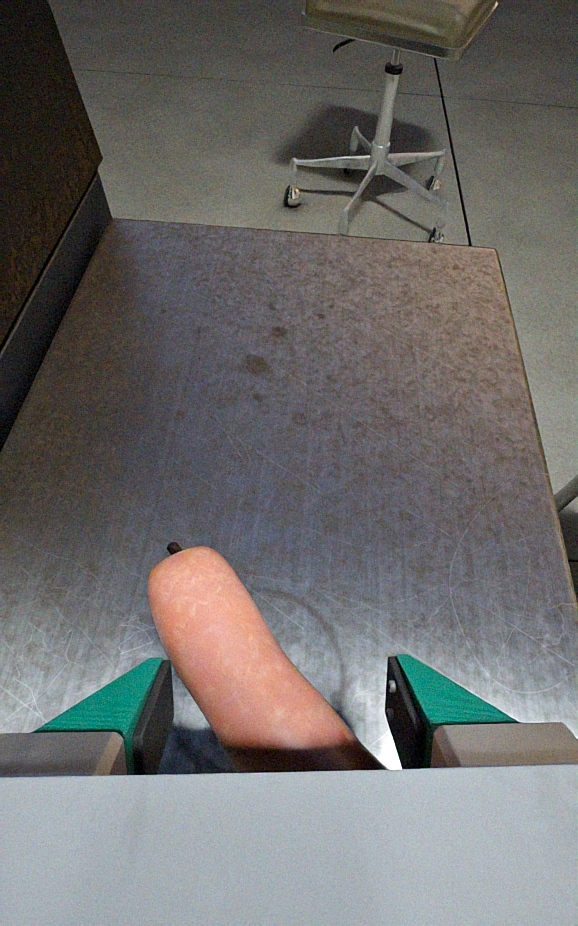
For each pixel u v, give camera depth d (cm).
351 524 23.1
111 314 29.8
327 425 26.0
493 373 28.3
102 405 26.2
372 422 26.2
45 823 5.8
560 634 20.7
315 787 6.3
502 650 20.3
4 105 23.4
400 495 23.9
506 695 19.4
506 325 30.5
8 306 25.1
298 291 31.4
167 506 23.2
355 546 22.5
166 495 23.5
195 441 25.2
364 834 5.6
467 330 30.1
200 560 12.1
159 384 27.1
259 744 9.9
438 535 22.9
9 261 24.9
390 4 114.5
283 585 21.4
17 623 20.2
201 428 25.6
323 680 19.5
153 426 25.6
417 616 20.9
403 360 28.6
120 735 8.7
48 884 5.1
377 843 5.5
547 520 23.5
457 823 5.8
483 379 28.1
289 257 33.2
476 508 23.7
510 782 6.4
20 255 25.8
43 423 25.5
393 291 31.8
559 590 21.7
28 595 20.8
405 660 11.4
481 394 27.5
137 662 19.6
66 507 23.0
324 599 21.2
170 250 33.2
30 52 25.0
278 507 23.4
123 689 10.2
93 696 9.9
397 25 116.1
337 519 23.2
